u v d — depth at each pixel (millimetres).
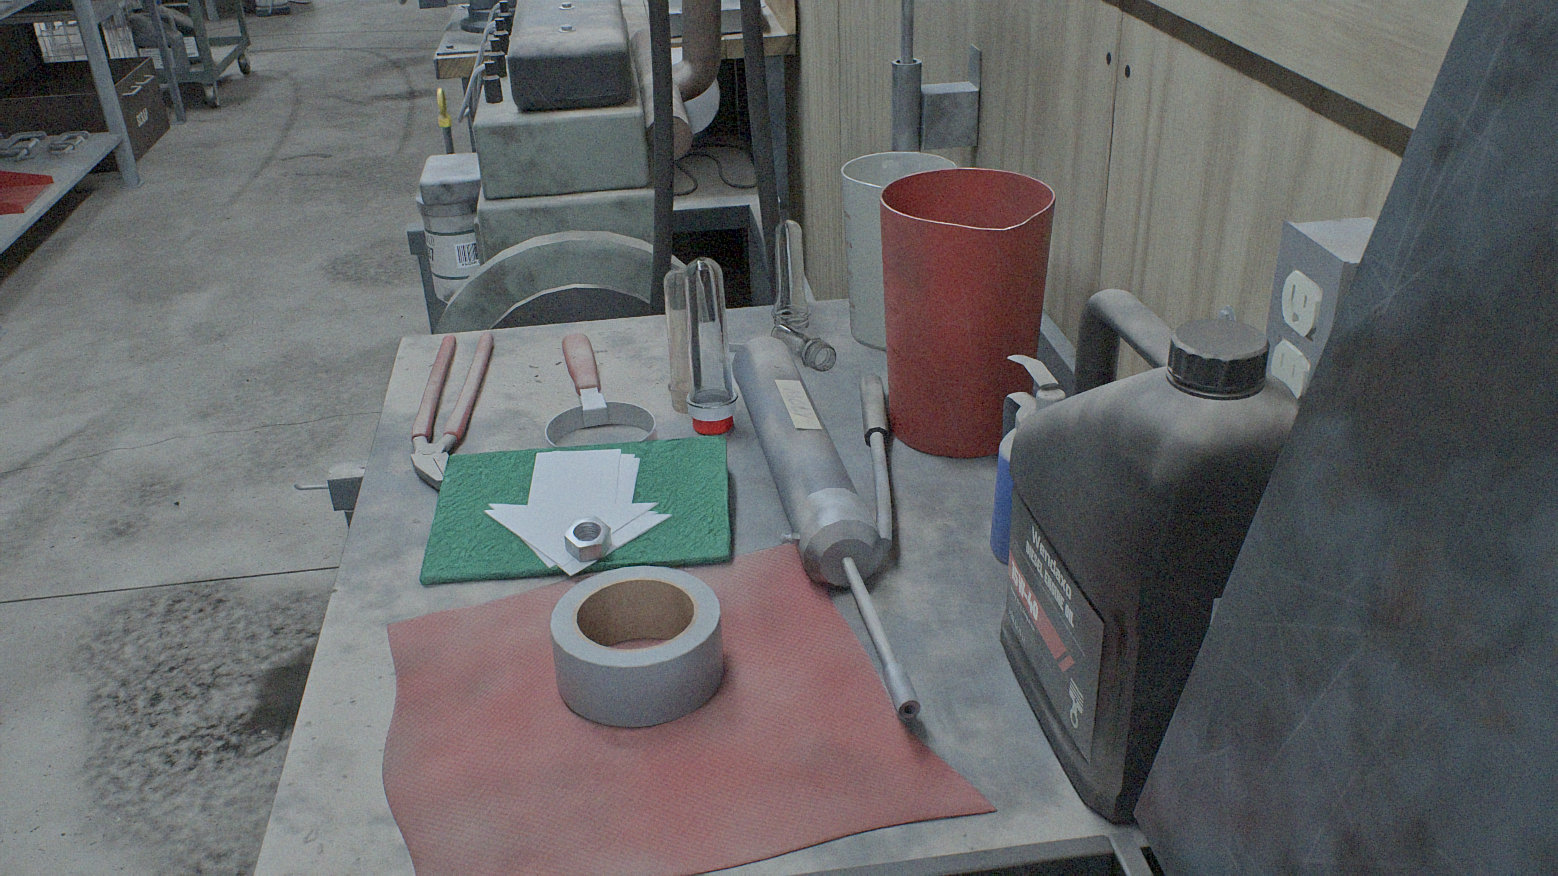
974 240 1000
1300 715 502
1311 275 667
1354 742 470
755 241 2522
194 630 2465
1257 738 528
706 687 843
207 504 2866
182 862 1959
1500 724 405
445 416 1217
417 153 5159
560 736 826
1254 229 820
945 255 1020
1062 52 1131
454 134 5378
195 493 2910
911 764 792
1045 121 1193
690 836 749
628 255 1619
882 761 796
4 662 2402
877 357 1293
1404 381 464
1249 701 536
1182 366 633
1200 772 566
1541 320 406
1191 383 630
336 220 4491
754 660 886
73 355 3587
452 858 741
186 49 6031
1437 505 442
